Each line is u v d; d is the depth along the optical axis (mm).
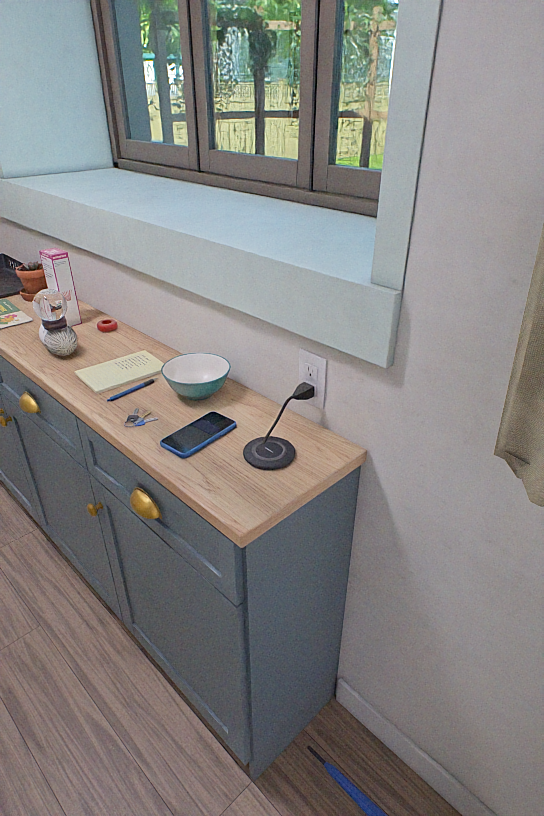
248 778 1305
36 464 1644
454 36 649
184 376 1228
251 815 1239
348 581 1238
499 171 669
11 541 1975
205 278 1164
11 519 2075
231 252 1068
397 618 1158
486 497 870
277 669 1142
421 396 888
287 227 1205
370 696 1358
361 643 1296
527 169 646
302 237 1127
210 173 1703
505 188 672
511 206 675
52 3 1702
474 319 768
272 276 1009
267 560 935
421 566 1042
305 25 1259
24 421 1522
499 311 737
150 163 1909
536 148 630
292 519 943
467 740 1142
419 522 1001
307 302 968
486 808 1172
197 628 1153
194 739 1382
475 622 993
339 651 1375
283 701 1235
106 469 1192
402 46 694
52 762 1334
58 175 1866
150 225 1240
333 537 1090
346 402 1021
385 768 1325
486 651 1001
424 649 1131
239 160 1577
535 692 951
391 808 1252
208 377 1234
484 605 961
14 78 1706
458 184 712
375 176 1275
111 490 1197
